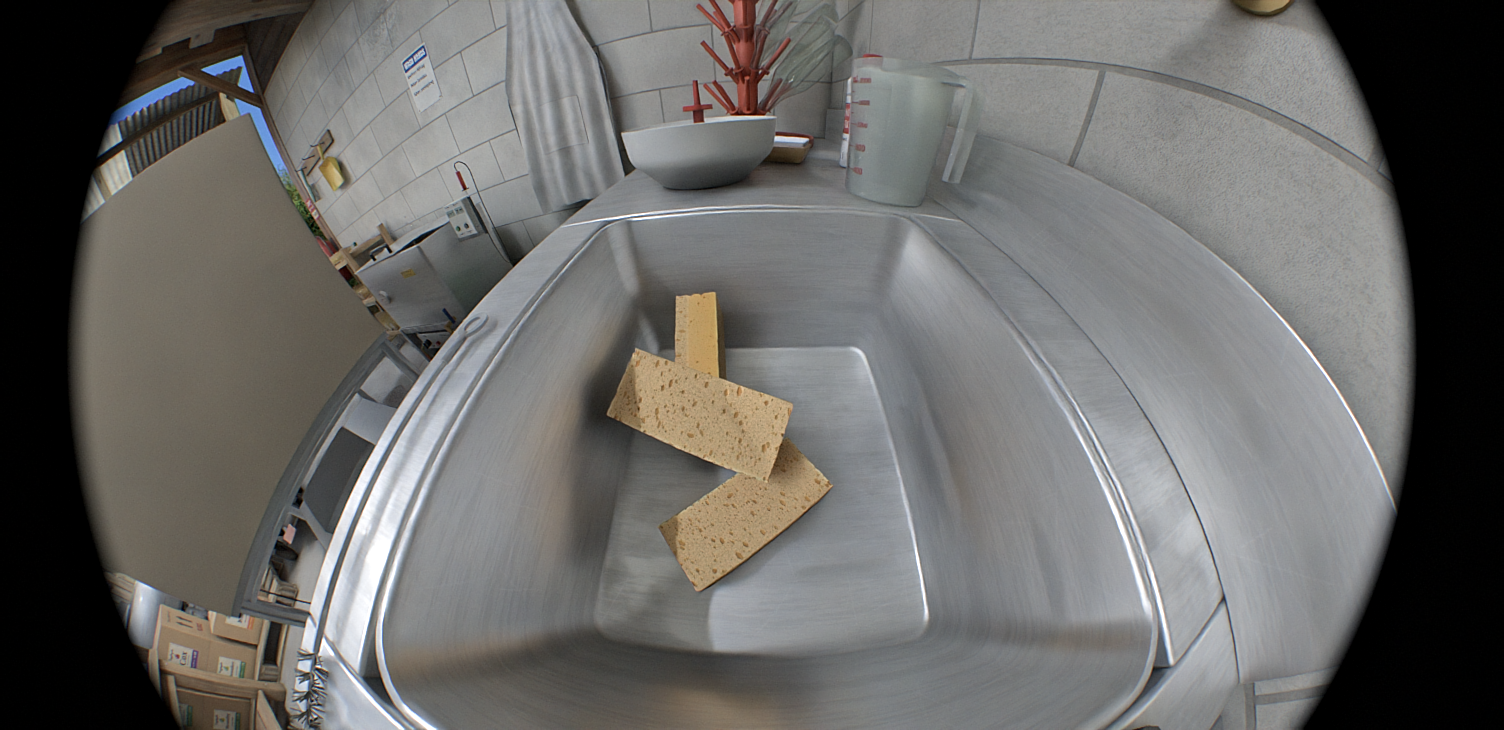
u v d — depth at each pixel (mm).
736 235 343
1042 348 147
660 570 270
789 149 484
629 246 350
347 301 368
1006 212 232
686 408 271
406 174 847
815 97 836
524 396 187
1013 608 116
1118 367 122
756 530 256
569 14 516
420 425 123
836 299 415
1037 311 175
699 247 357
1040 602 97
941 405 257
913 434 310
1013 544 137
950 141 297
